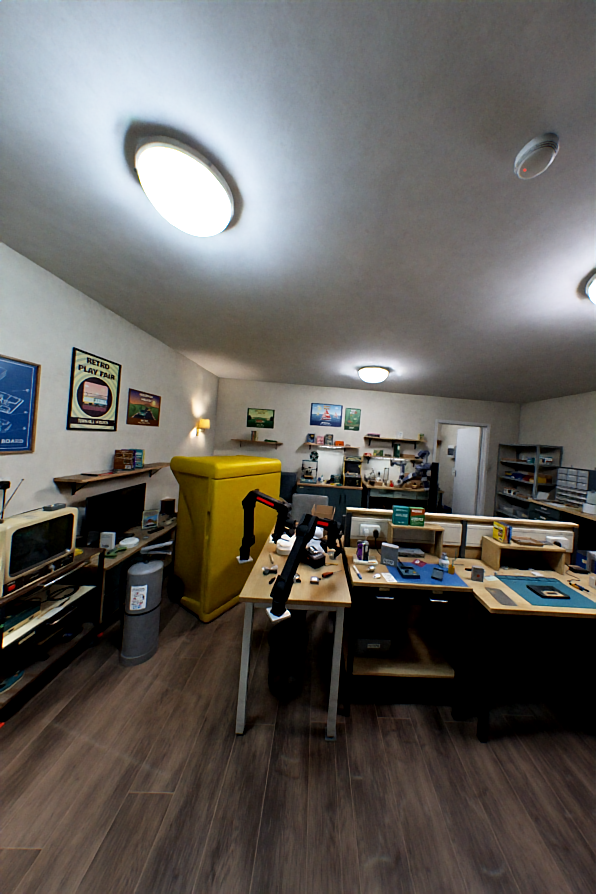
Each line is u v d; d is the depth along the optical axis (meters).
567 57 0.607
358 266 1.387
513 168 0.852
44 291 1.651
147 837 0.940
